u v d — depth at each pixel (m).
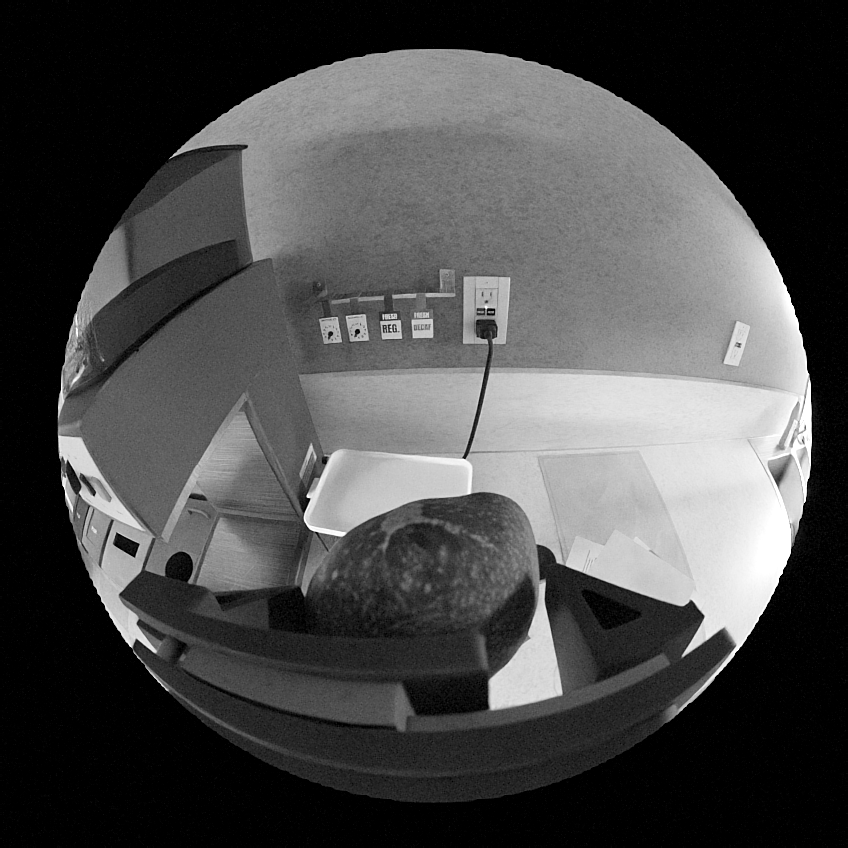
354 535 0.092
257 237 0.385
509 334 0.507
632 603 0.062
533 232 0.394
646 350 0.509
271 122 0.246
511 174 0.337
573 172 0.321
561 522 0.516
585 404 0.572
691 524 0.469
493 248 0.415
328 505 0.439
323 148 0.302
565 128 0.270
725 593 0.331
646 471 0.586
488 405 0.578
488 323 0.473
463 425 0.609
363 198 0.363
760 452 0.577
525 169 0.329
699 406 0.566
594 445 0.643
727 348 0.480
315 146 0.298
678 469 0.581
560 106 0.240
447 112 0.272
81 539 0.507
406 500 0.445
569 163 0.312
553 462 0.624
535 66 0.165
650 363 0.527
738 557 0.377
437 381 0.546
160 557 0.617
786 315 0.353
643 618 0.055
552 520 0.522
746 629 0.222
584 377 0.533
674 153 0.231
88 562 0.913
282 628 0.073
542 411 0.585
